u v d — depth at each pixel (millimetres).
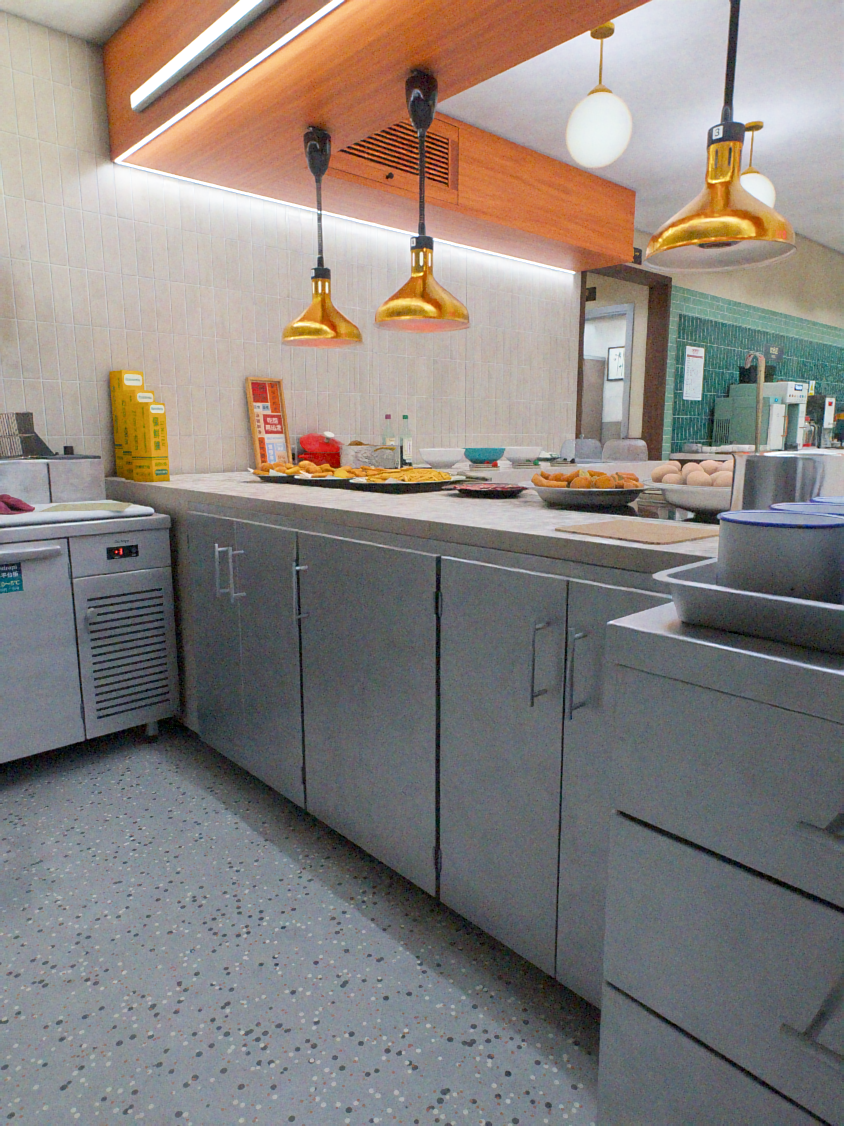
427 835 1628
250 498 2070
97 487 2650
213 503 2241
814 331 7622
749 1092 677
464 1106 1190
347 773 1836
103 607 2315
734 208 1436
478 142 3498
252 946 1557
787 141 3668
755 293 6613
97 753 2491
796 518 721
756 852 643
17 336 2688
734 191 1484
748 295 6527
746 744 637
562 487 1767
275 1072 1253
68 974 1480
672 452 5972
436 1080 1237
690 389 6031
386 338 3839
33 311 2711
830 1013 613
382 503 1885
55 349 2777
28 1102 1201
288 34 1921
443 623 1504
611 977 780
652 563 1156
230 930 1607
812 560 632
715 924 681
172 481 2727
